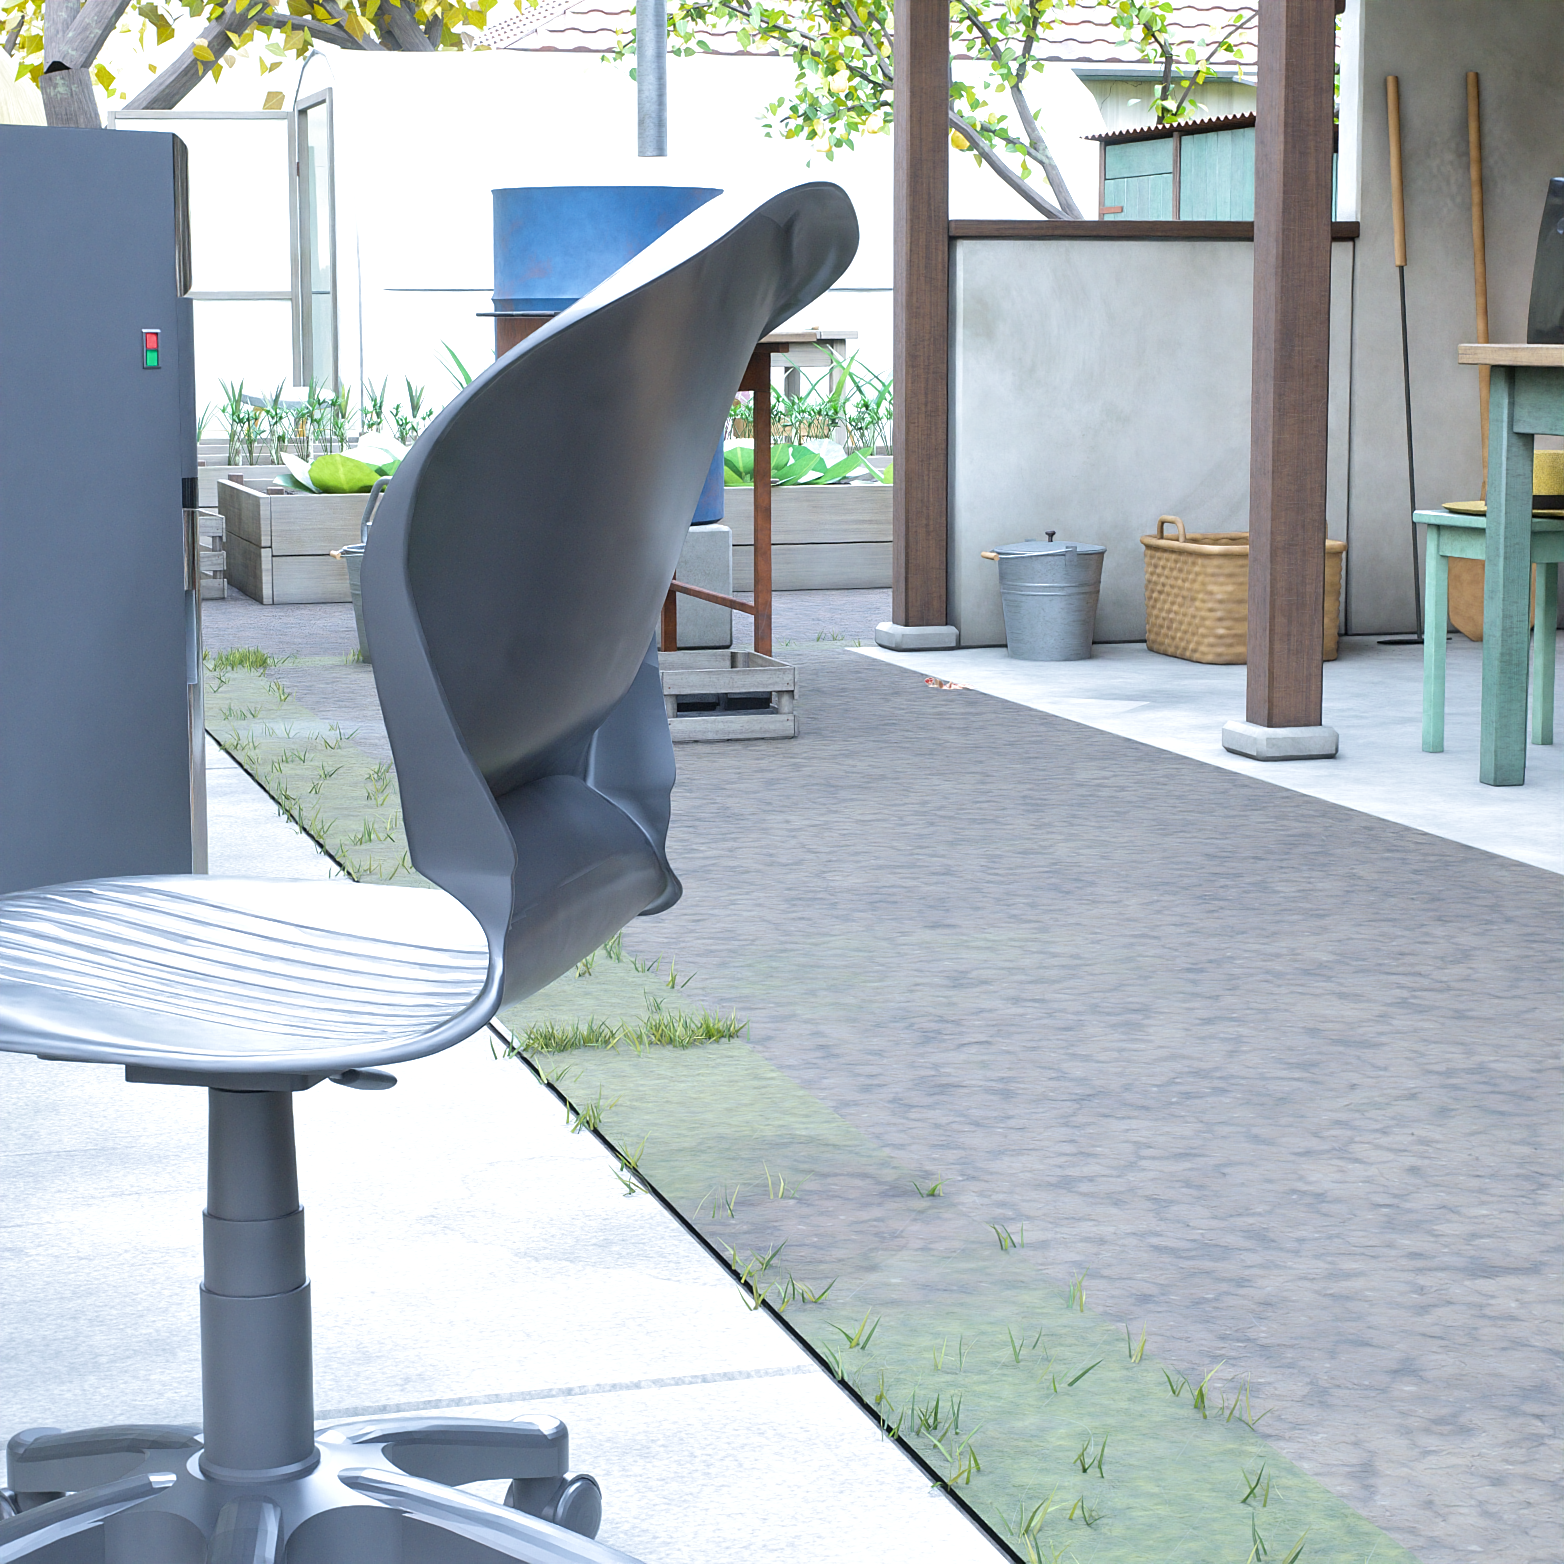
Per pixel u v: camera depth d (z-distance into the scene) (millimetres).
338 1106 3437
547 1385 2538
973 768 5982
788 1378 2553
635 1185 3086
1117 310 8095
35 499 4043
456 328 15005
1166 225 8080
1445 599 6130
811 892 4702
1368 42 8187
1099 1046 3707
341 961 1958
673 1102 3449
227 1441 1902
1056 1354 2610
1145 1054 3666
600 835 1891
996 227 7959
